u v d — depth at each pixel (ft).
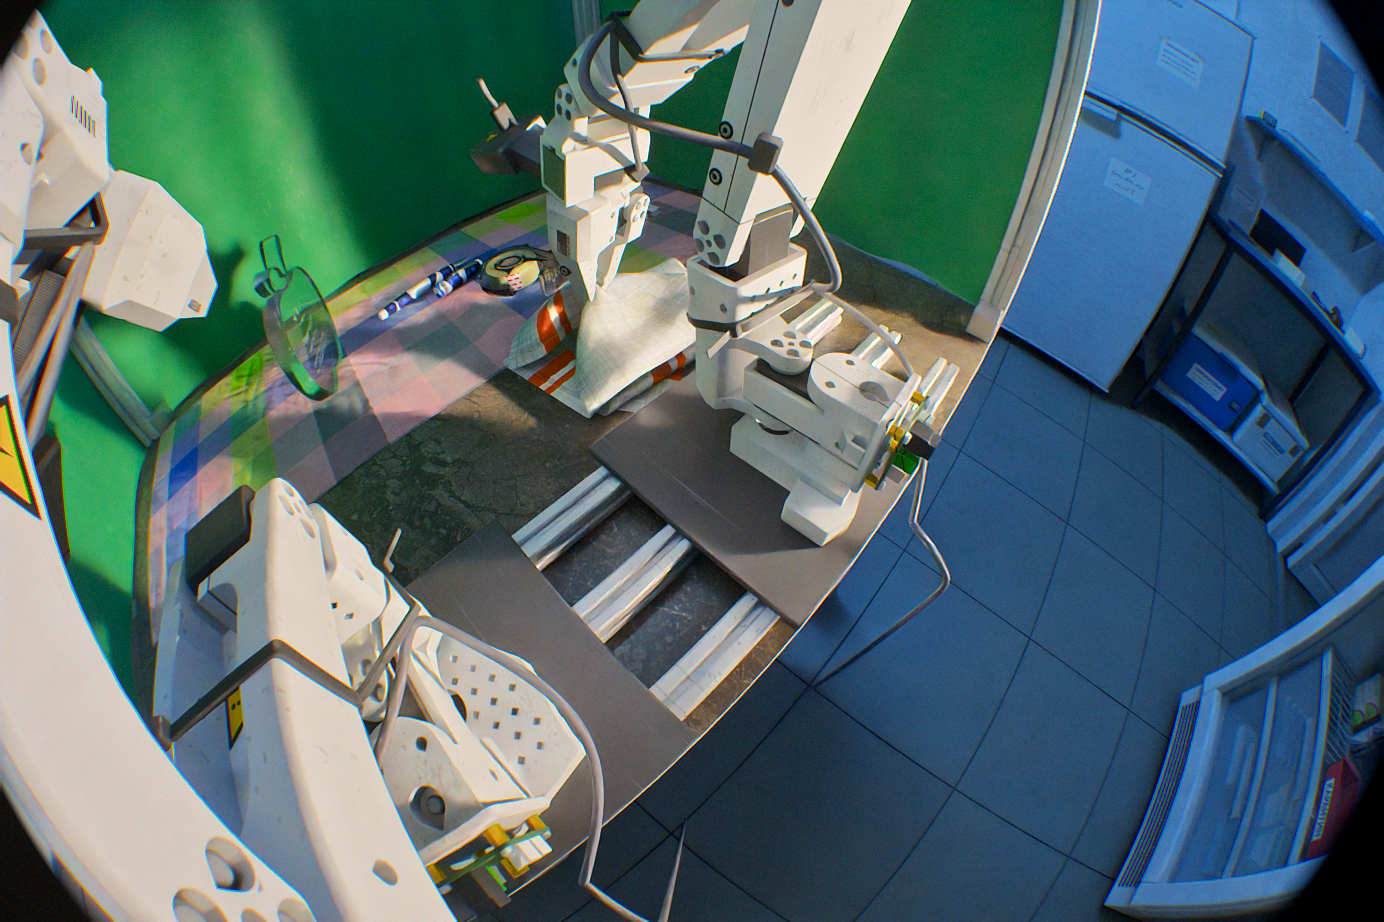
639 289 1.232
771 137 0.413
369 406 1.114
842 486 0.736
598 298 1.101
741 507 0.798
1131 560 2.882
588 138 0.727
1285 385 2.627
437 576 0.710
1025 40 0.721
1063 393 4.329
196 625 0.206
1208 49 1.100
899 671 2.639
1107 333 3.763
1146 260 2.971
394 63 1.246
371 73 1.196
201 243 0.258
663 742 0.545
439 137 1.625
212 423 1.104
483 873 0.271
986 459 3.767
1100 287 3.579
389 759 0.322
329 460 0.988
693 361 1.183
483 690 0.545
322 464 0.979
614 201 0.859
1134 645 2.369
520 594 0.695
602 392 1.032
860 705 2.517
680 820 2.096
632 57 0.472
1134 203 2.773
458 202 1.892
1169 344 3.800
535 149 0.814
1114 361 3.839
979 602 2.893
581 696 0.588
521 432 1.039
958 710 2.392
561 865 1.867
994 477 3.630
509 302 1.405
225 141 0.896
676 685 0.620
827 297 0.726
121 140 0.494
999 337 4.998
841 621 2.919
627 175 0.846
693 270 0.646
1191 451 3.618
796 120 0.417
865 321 0.727
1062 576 2.920
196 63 0.600
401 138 1.480
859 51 0.366
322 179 1.332
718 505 0.802
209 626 0.223
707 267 0.680
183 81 0.601
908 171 1.289
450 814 0.294
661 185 2.071
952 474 3.681
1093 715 2.108
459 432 1.044
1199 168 1.950
